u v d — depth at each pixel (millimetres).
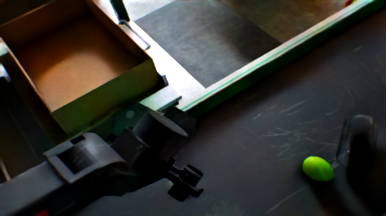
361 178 808
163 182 859
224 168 861
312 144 868
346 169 823
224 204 812
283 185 820
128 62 1210
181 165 878
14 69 1268
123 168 489
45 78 1215
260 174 841
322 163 788
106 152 479
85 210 844
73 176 450
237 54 2121
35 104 1168
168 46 2224
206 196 828
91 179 459
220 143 899
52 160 466
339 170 824
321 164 786
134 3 2498
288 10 2280
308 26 2184
